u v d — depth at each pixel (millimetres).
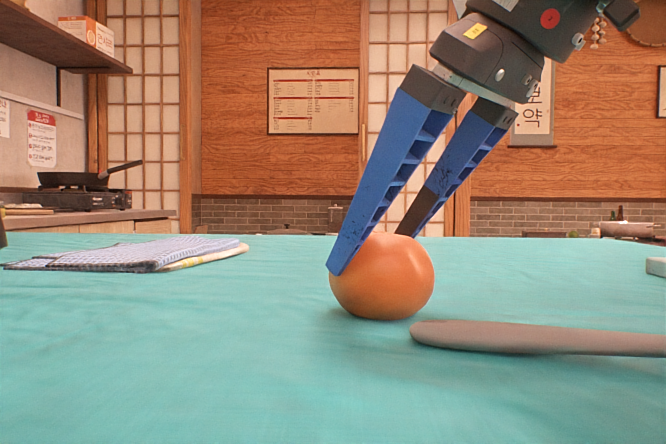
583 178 4292
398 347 258
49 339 267
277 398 190
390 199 281
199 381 207
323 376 214
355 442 156
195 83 4336
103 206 2044
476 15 253
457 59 238
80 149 2629
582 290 429
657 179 4251
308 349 253
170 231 2518
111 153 2664
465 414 178
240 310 340
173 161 2635
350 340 270
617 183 4274
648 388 204
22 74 2185
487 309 350
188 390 197
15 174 2150
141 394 193
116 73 2531
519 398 192
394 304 300
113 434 160
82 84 2641
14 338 268
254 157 4477
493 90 261
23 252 685
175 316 321
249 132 4470
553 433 164
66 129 2506
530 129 4300
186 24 2596
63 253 574
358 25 4367
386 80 2552
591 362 236
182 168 2628
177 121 2633
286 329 291
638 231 2667
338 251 296
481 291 420
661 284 464
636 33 4205
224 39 4451
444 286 443
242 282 455
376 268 297
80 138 2628
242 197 4491
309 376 214
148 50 2628
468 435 162
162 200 2646
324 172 4440
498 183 4341
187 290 413
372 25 2545
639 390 202
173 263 524
